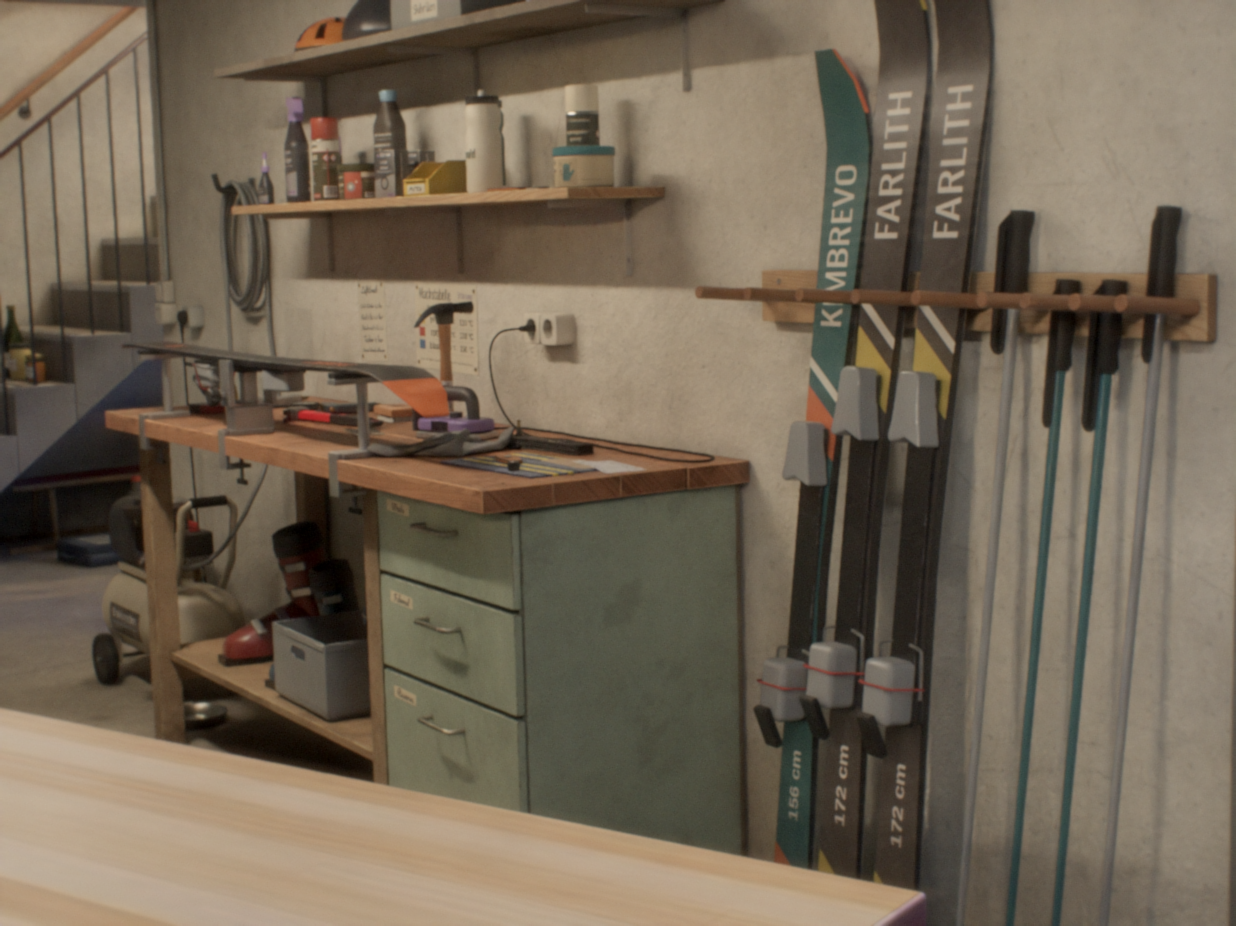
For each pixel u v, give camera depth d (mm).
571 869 1090
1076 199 2688
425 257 4357
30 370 7237
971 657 2953
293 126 4588
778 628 3362
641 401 3663
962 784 2996
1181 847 2633
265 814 1207
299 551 4555
